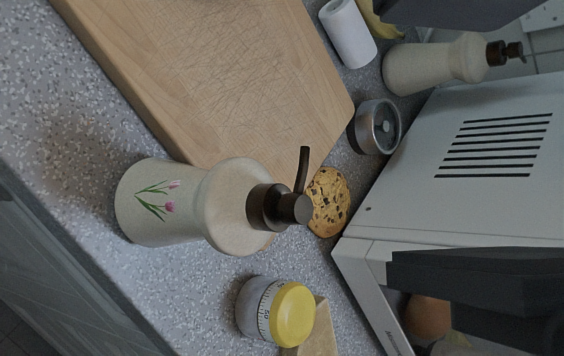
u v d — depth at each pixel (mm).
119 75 380
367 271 559
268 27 492
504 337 77
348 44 578
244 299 480
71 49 369
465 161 595
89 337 731
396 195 605
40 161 353
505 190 526
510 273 66
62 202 365
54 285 607
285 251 544
